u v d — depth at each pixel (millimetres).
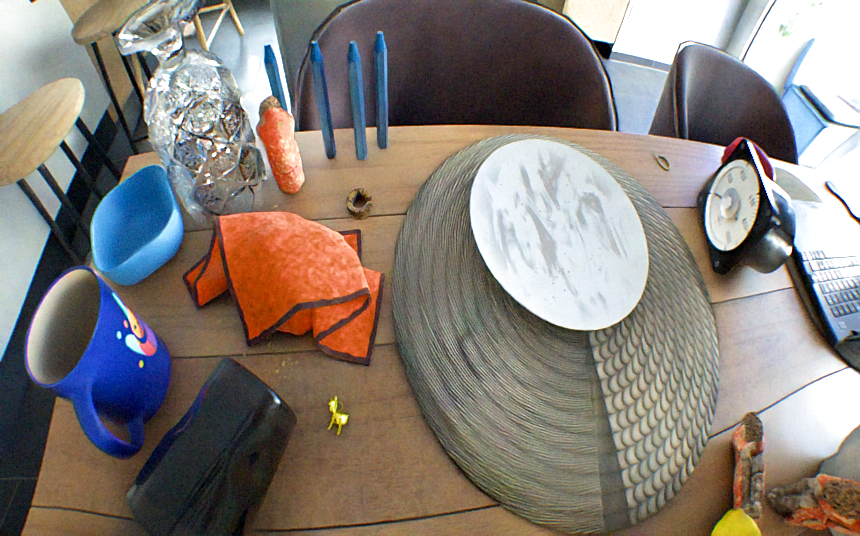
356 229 354
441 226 362
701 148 483
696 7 1708
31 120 601
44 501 209
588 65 550
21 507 738
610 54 2010
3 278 808
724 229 360
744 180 330
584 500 255
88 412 177
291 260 300
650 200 407
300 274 294
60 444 232
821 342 340
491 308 325
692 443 276
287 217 334
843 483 190
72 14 1085
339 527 242
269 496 245
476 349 306
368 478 258
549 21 553
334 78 514
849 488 186
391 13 528
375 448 268
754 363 320
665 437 279
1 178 524
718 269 360
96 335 187
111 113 1461
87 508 215
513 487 258
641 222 390
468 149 415
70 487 218
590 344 315
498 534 246
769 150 690
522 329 318
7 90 807
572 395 293
